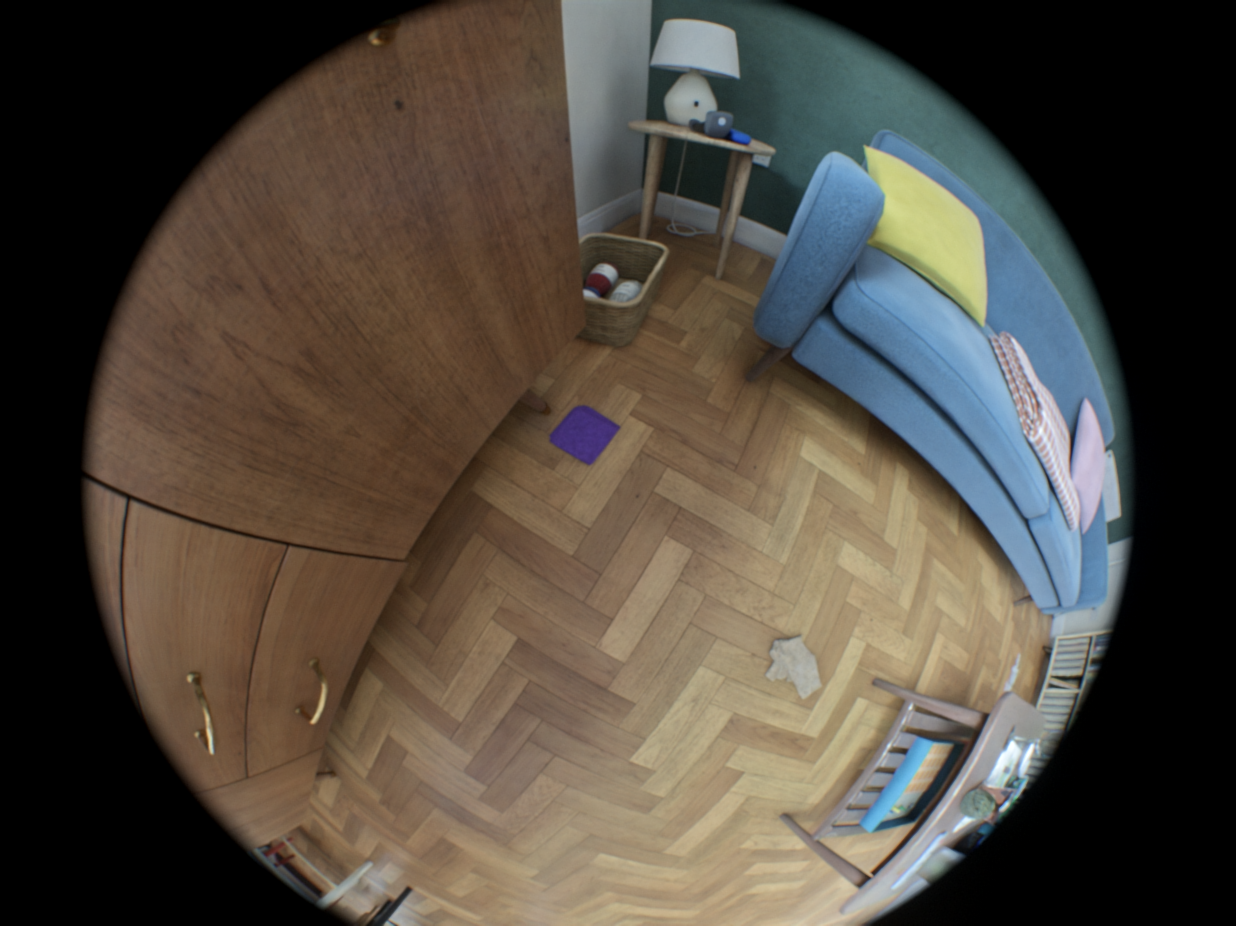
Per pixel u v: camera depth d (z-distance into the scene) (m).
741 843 0.343
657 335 0.786
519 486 0.653
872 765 0.296
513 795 0.423
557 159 0.203
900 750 0.382
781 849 0.308
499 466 0.667
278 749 0.149
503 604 0.575
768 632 0.550
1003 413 0.246
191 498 0.076
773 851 0.309
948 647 0.476
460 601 0.575
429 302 0.221
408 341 0.228
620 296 0.729
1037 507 0.222
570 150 0.202
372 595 0.342
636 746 0.477
